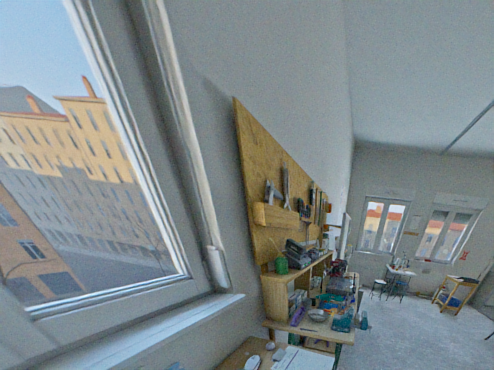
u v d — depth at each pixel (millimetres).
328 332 1010
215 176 573
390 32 1479
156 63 422
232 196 661
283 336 1593
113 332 469
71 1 318
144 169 460
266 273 930
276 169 842
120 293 460
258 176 721
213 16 468
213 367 754
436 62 1671
